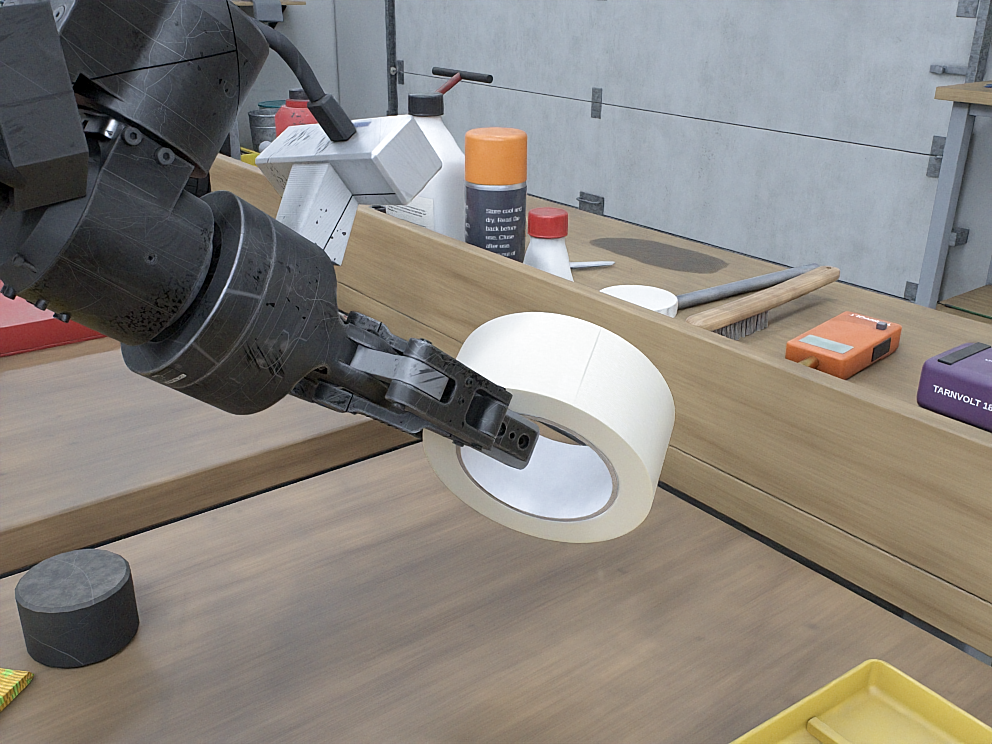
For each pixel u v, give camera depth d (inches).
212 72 12.43
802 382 25.83
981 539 22.80
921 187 140.19
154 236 12.39
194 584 23.42
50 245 11.73
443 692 20.02
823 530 26.45
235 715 19.35
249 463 29.75
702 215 173.95
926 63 135.34
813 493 26.42
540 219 36.13
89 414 32.18
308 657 20.99
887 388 34.89
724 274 47.75
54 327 37.54
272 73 256.81
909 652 21.36
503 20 204.46
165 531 25.59
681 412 29.72
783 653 21.28
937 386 30.90
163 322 12.89
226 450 29.90
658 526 26.08
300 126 16.24
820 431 25.75
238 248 12.99
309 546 25.00
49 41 10.49
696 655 21.19
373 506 26.89
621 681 20.39
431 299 39.64
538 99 201.59
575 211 59.80
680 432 29.96
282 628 21.90
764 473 27.65
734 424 28.11
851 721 19.21
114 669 20.57
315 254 14.27
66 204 11.71
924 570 24.30
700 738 18.90
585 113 191.52
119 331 12.94
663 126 176.28
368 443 32.39
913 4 134.83
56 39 10.54
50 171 11.02
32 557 26.40
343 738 18.80
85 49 11.40
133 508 27.81
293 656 21.02
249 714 19.38
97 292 12.26
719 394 28.30
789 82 153.37
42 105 10.64
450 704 19.70
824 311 42.71
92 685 20.11
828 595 23.28
